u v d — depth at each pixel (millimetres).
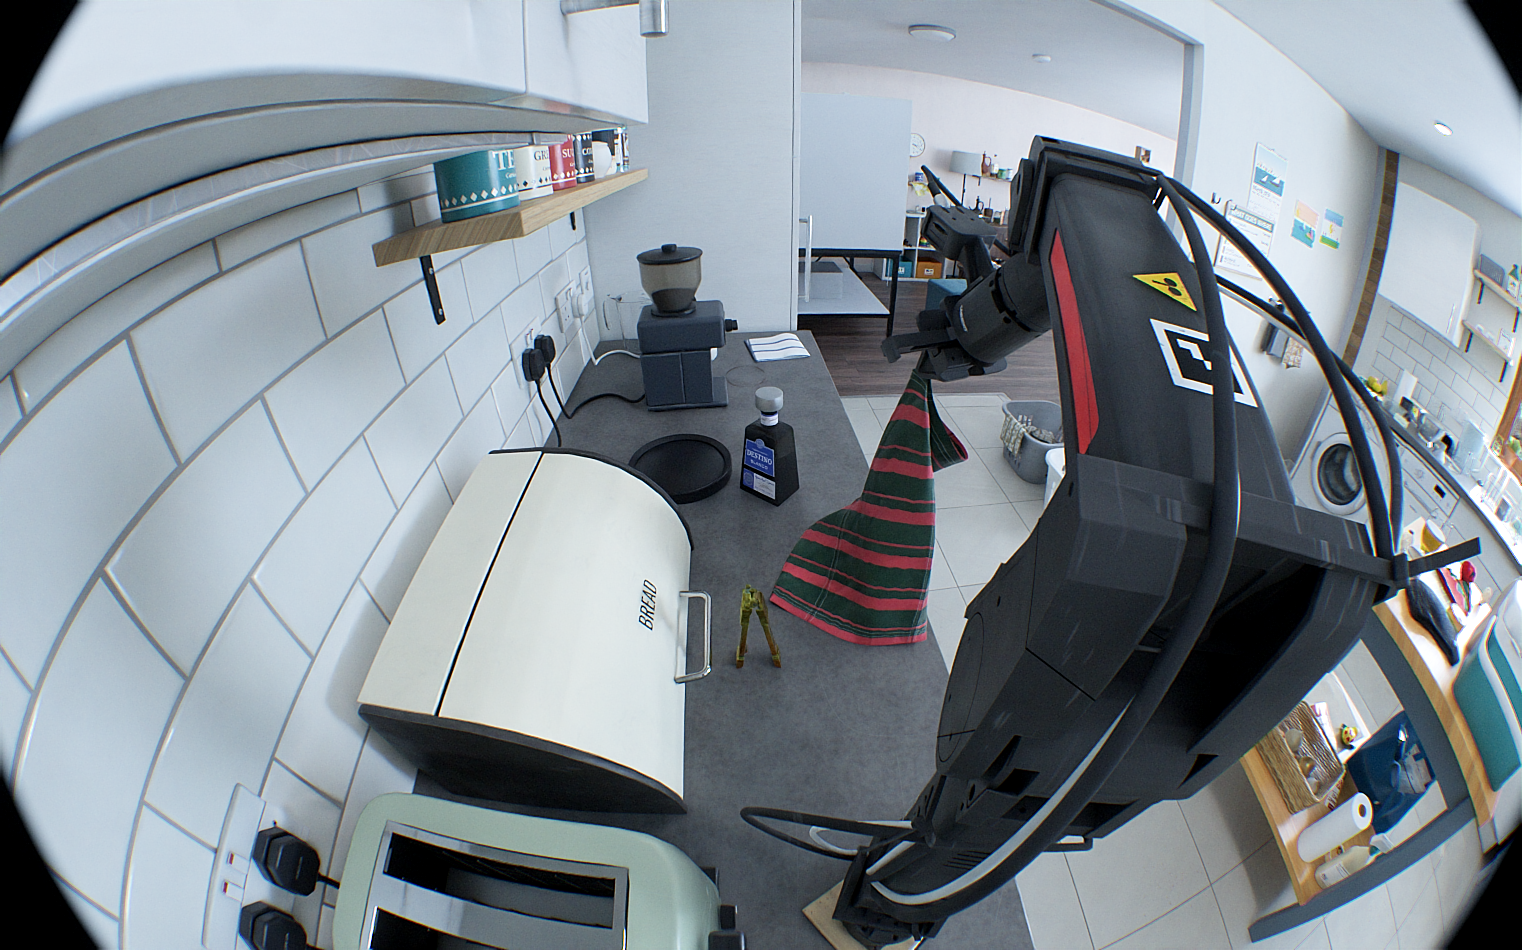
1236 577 79
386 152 130
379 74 58
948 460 518
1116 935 711
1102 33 1794
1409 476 1090
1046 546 91
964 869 175
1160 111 3247
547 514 506
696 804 418
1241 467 80
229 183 63
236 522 231
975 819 129
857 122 2856
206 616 186
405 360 477
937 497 2240
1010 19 2030
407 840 221
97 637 83
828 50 3621
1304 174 1243
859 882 283
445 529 470
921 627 573
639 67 311
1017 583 107
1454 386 887
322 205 304
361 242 374
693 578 668
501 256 723
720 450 893
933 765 446
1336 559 55
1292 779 676
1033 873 927
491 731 302
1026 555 105
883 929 264
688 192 1185
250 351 245
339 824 258
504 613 394
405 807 230
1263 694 71
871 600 566
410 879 208
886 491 535
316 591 314
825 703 515
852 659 562
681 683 485
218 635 194
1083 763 80
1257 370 1883
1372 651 512
